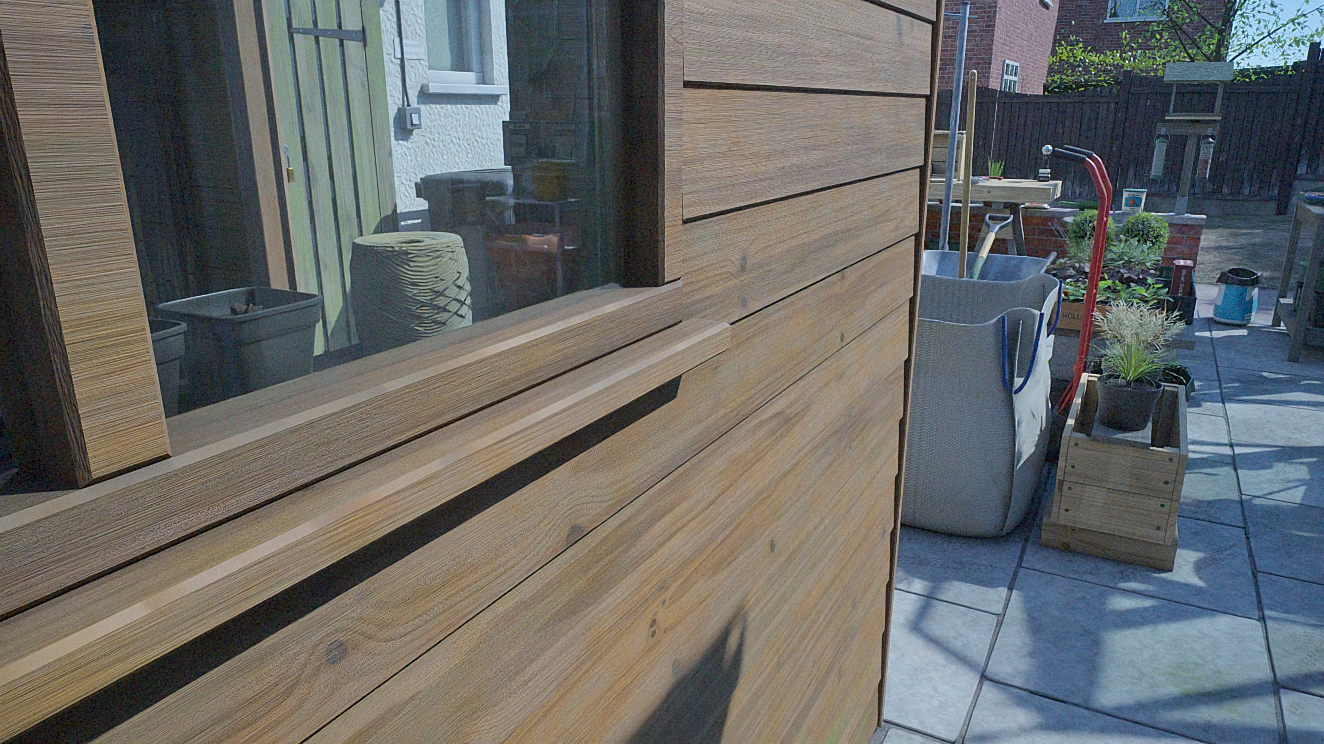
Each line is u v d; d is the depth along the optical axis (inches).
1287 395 162.32
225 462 16.20
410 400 20.19
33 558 13.52
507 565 24.65
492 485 23.75
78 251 13.50
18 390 14.30
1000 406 103.17
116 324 14.16
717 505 37.49
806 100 40.33
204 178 99.35
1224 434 142.93
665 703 35.92
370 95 143.14
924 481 107.23
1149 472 97.27
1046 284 121.10
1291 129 413.95
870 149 49.82
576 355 25.97
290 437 17.40
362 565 19.95
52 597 14.06
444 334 23.87
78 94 13.19
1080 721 76.07
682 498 34.51
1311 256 177.37
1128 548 102.00
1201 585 97.68
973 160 485.10
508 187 140.59
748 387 38.63
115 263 14.01
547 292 29.76
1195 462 131.51
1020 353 102.90
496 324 24.97
